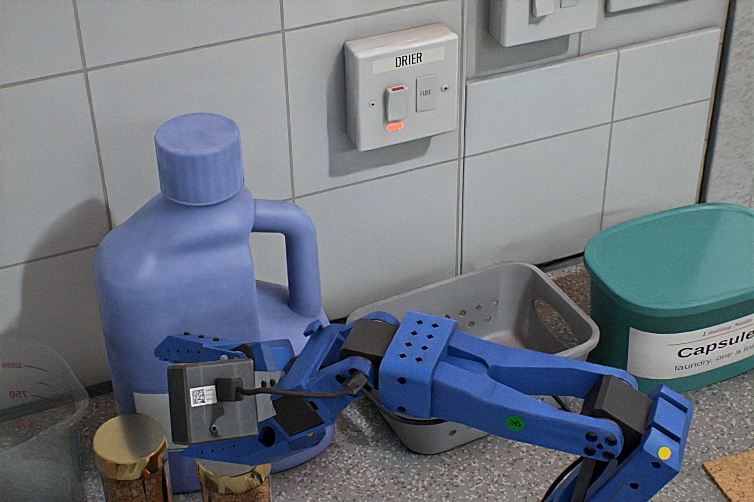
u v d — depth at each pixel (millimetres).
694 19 1149
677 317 1024
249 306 910
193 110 992
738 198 1280
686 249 1078
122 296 886
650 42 1137
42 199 982
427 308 1095
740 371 1096
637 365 1063
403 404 704
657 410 682
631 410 686
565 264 1252
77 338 1064
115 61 945
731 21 1158
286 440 744
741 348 1075
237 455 776
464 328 1123
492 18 1057
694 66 1168
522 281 1118
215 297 896
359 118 1019
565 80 1118
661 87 1166
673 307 1013
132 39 941
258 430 706
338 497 993
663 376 1065
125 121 974
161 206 895
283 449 749
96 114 962
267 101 1013
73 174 981
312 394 661
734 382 1092
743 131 1232
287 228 927
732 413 1061
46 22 909
